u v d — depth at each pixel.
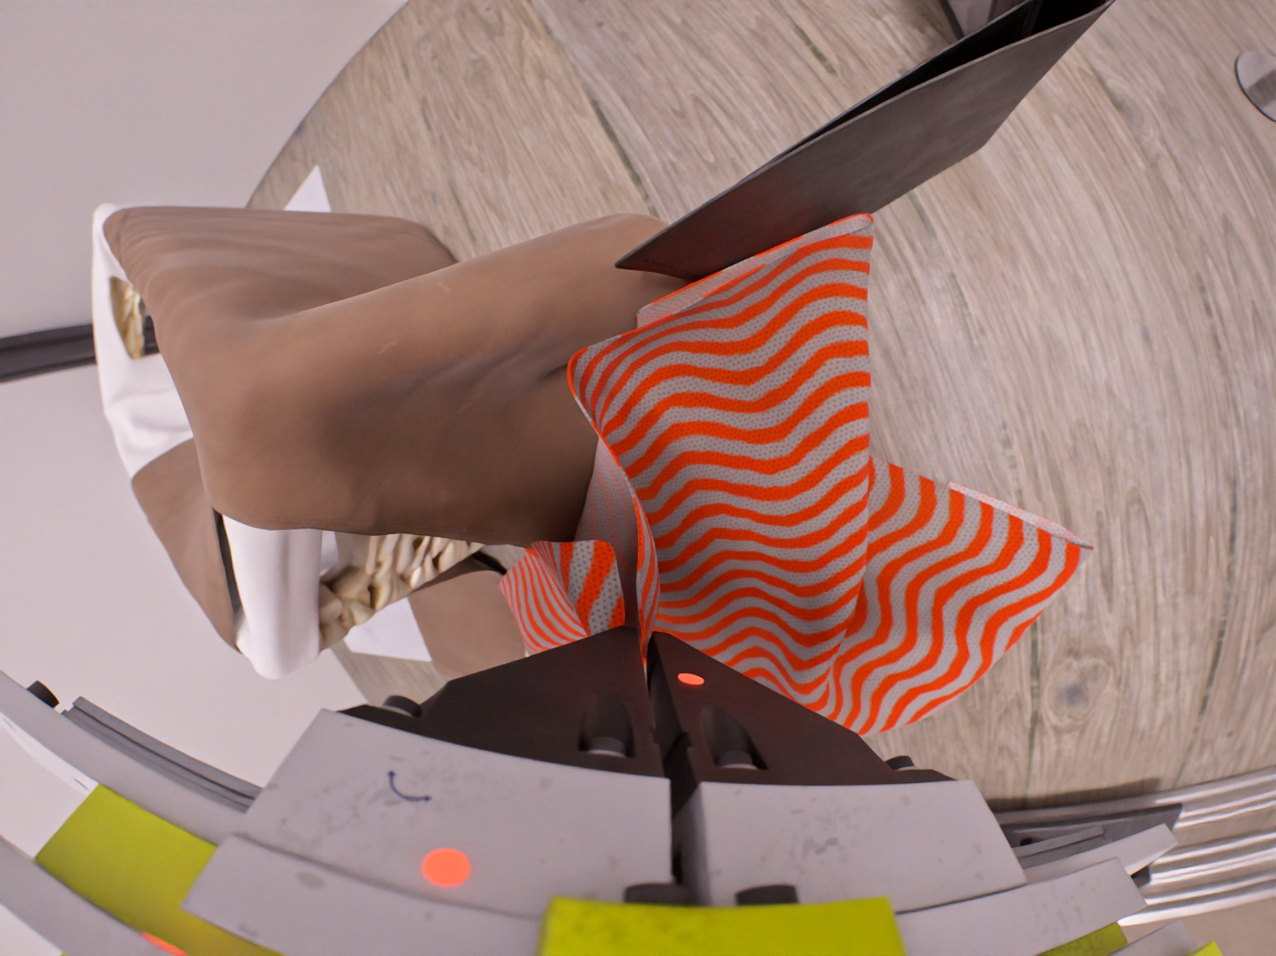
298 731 0.419
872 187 0.098
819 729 0.070
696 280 0.118
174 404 0.207
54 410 0.283
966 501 0.147
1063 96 0.082
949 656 0.162
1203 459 0.101
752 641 0.203
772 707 0.078
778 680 0.191
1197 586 0.111
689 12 0.119
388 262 0.161
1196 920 0.308
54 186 0.141
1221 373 0.090
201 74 0.141
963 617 0.157
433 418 0.131
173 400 0.206
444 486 0.137
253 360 0.076
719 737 0.068
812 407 0.150
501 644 0.298
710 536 0.184
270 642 0.129
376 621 0.386
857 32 0.101
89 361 0.309
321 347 0.082
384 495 0.119
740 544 0.180
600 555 0.115
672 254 0.092
